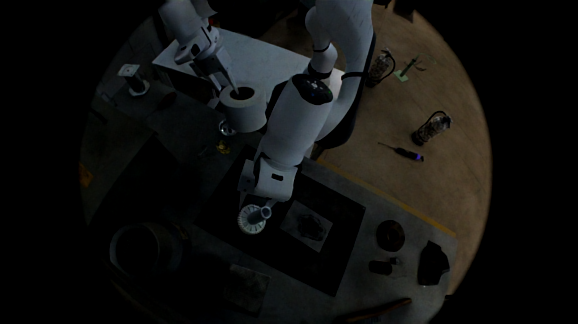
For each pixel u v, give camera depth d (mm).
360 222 705
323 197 717
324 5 295
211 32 885
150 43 1515
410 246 706
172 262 466
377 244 689
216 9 421
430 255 673
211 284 560
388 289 635
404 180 1880
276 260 614
